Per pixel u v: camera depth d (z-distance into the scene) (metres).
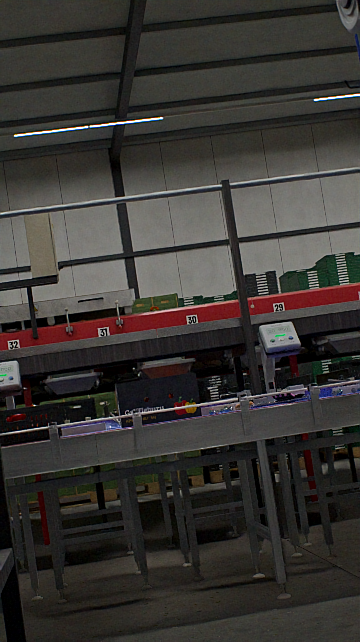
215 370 9.910
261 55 16.335
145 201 20.439
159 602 5.437
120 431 5.063
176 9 13.948
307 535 6.666
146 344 7.312
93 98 17.227
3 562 1.786
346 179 20.868
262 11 14.484
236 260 7.325
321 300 9.323
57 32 14.127
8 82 15.824
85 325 9.103
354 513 7.982
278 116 20.039
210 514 9.534
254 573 5.902
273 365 6.302
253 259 20.536
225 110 19.091
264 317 7.407
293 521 6.272
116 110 17.566
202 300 14.556
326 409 5.170
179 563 6.735
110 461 5.045
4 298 20.003
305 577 5.526
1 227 20.124
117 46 14.999
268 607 4.878
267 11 14.512
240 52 16.048
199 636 4.477
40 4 13.115
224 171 20.645
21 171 20.261
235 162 20.684
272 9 14.465
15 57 14.823
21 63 15.099
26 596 6.309
